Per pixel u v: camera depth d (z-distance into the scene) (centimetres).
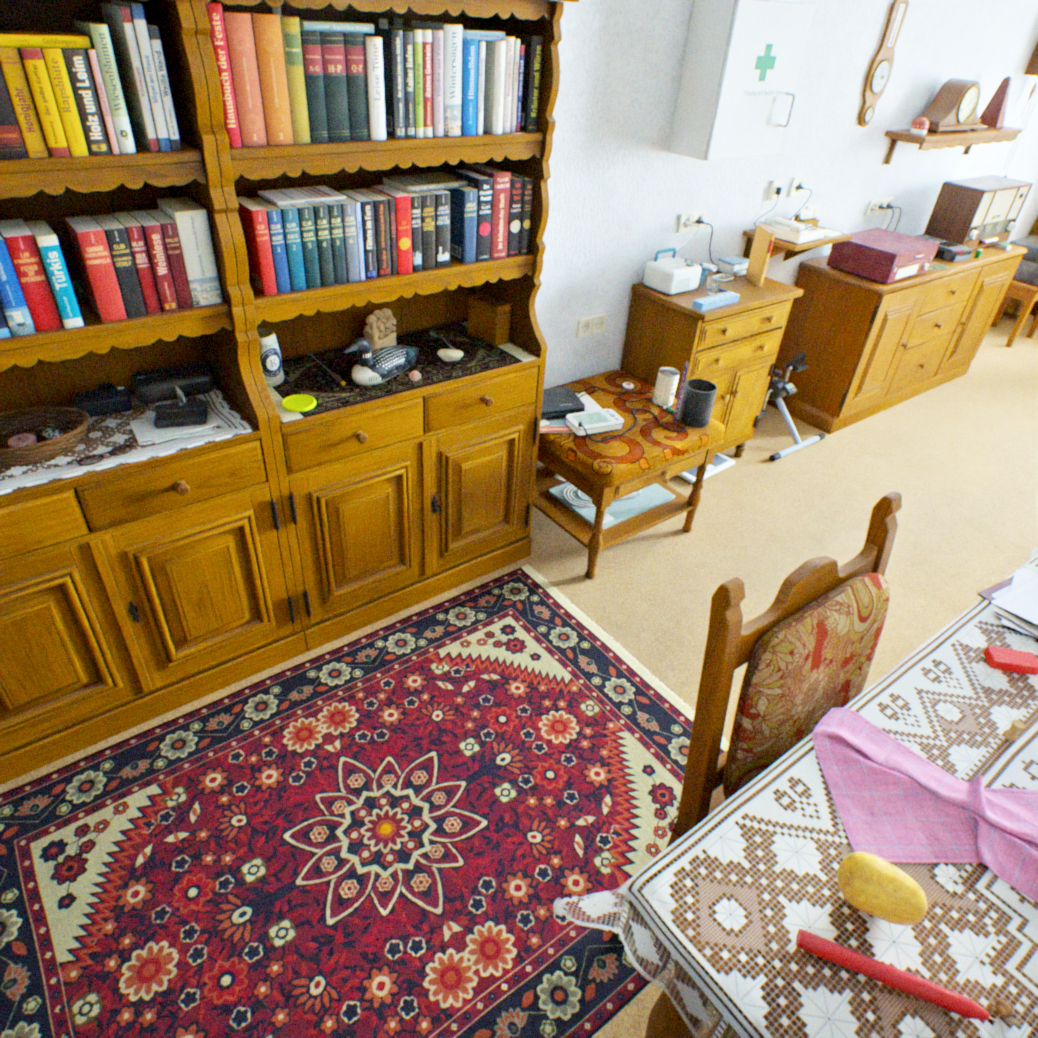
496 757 196.6
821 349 350.7
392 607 236.9
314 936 157.2
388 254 182.4
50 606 166.1
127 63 135.0
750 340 289.0
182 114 147.2
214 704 205.5
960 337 394.8
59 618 169.4
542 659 226.7
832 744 113.8
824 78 291.2
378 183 201.2
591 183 247.2
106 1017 142.9
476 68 171.8
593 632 238.1
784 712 118.9
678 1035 116.6
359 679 215.9
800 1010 83.5
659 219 275.5
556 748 200.1
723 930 90.5
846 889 91.6
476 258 199.2
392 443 204.0
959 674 128.4
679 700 216.5
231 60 141.7
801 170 312.2
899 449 352.4
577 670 223.8
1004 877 98.0
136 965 150.6
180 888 163.8
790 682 115.3
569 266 260.2
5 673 167.8
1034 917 94.0
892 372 365.8
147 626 185.7
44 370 174.8
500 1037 144.0
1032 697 125.1
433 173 194.3
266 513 190.1
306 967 152.1
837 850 100.1
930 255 330.9
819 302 343.8
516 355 221.9
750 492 313.1
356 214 172.1
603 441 244.8
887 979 85.3
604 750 200.5
